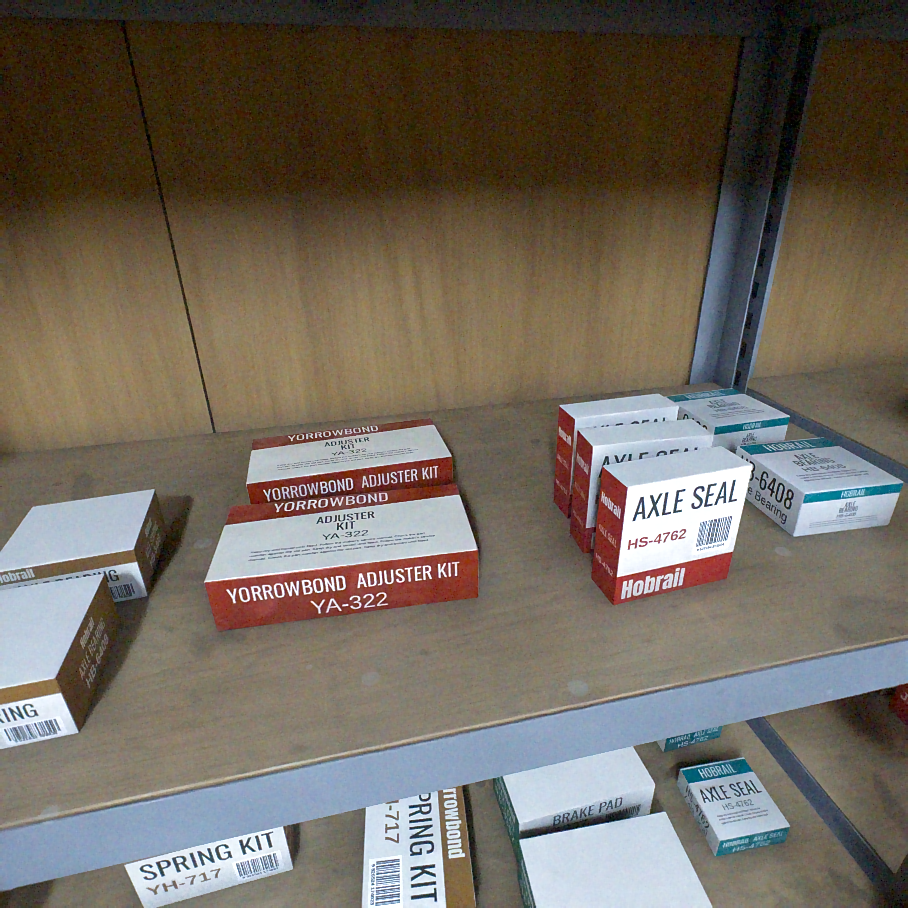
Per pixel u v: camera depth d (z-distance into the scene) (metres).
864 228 0.733
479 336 0.681
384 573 0.367
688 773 0.687
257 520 0.408
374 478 0.484
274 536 0.389
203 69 0.518
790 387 0.745
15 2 0.466
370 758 0.288
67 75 0.499
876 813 0.670
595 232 0.659
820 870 0.617
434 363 0.682
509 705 0.310
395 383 0.682
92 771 0.280
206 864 0.590
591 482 0.404
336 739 0.293
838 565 0.412
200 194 0.558
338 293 0.625
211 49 0.513
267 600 0.360
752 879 0.611
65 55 0.493
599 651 0.343
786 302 0.754
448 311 0.660
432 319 0.660
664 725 0.331
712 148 0.648
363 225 0.602
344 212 0.593
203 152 0.544
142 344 0.603
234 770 0.279
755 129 0.643
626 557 0.364
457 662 0.338
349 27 0.528
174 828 0.279
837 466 0.463
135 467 0.575
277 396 0.658
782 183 0.649
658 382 0.762
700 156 0.649
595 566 0.395
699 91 0.619
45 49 0.489
